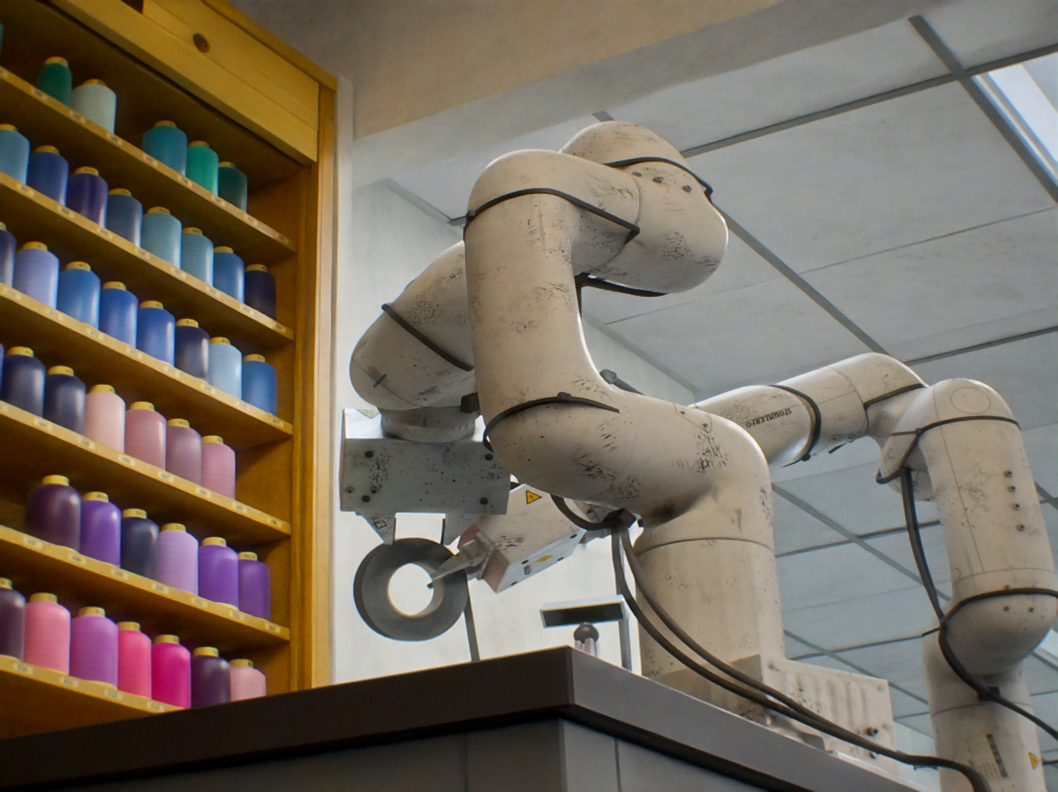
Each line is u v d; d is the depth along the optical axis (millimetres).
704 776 766
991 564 1437
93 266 2296
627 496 1088
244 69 2555
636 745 722
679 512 1108
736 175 3767
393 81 2769
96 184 2275
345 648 2321
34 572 2026
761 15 2490
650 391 4539
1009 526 1452
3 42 2332
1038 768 1462
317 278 2543
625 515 1093
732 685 970
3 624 1909
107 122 2331
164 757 744
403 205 3798
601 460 1062
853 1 2464
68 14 2526
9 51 2351
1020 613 1421
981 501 1463
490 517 1515
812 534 5800
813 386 1621
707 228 1219
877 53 3375
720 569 1067
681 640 993
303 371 2484
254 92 2558
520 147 3645
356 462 1434
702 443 1099
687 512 1097
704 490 1100
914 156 3715
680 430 1093
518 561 1505
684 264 1217
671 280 1226
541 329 1083
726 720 777
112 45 2367
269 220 2651
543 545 1510
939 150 3696
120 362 2216
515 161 1166
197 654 2201
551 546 1525
